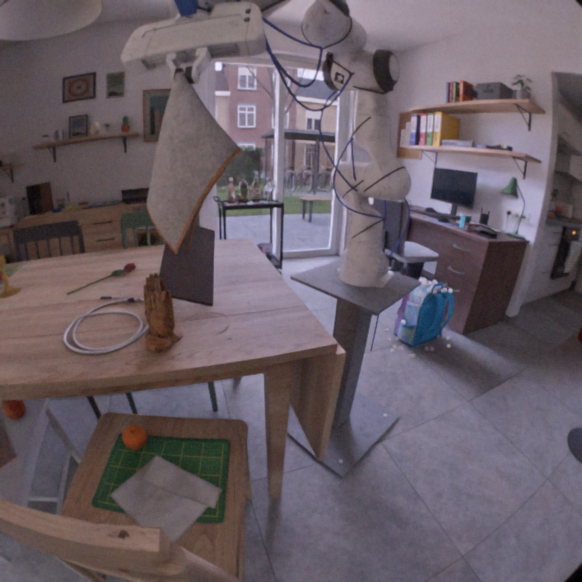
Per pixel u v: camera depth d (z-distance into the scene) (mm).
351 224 875
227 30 278
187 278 690
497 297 1848
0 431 537
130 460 569
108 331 570
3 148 1844
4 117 1724
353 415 1263
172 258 704
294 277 965
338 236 3449
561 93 2118
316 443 737
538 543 516
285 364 611
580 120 2362
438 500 833
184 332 585
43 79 1738
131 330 580
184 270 701
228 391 1417
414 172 2907
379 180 763
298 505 871
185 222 333
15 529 112
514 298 1945
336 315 1025
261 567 655
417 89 2561
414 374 1534
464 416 1210
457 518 746
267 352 534
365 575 614
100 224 2095
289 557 689
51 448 946
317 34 479
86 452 566
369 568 635
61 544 120
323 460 1041
